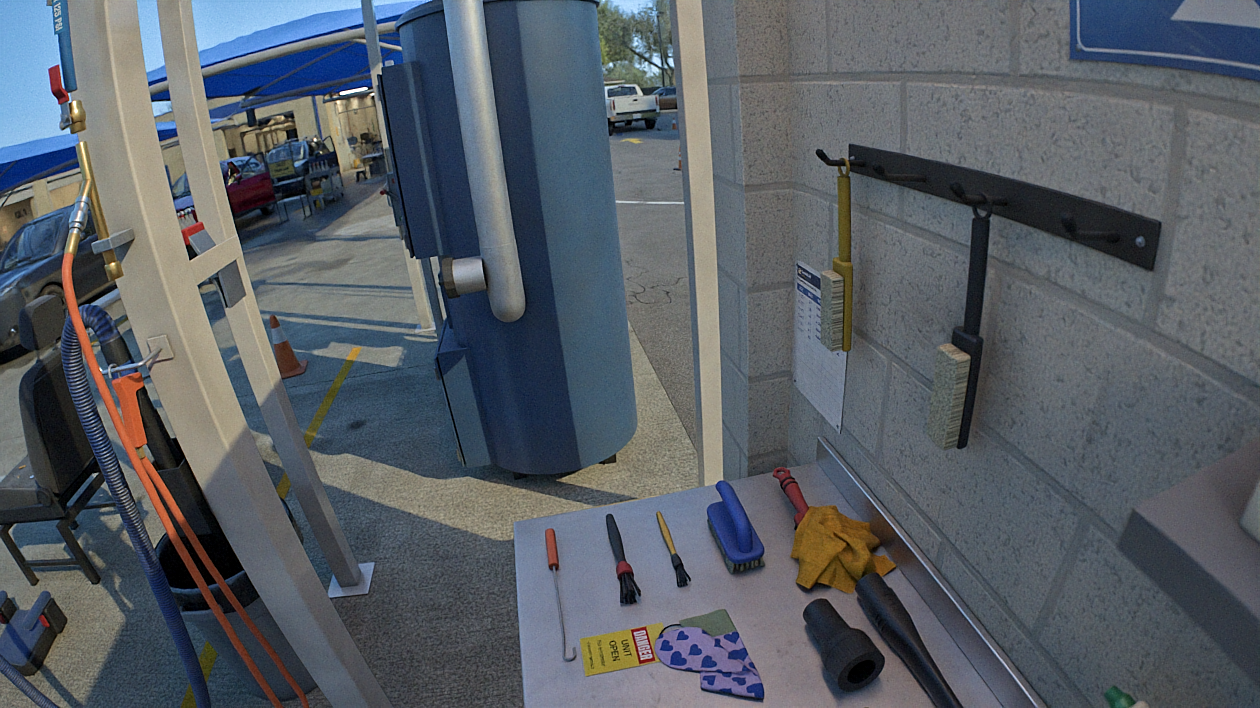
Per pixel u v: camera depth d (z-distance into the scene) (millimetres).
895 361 851
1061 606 542
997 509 652
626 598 885
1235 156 292
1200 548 209
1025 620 604
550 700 731
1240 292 312
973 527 704
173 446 949
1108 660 466
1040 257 532
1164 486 405
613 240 2394
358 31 6003
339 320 5057
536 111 1953
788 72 1004
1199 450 366
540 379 2366
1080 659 508
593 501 2528
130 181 704
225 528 977
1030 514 592
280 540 1042
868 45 746
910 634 716
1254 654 161
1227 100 284
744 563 932
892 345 853
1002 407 627
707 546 984
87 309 791
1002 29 501
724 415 1482
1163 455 405
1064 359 520
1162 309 393
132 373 799
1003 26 498
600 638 823
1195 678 351
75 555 1967
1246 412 317
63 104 566
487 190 1870
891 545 899
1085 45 404
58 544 2285
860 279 915
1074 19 406
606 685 749
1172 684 377
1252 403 310
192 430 886
